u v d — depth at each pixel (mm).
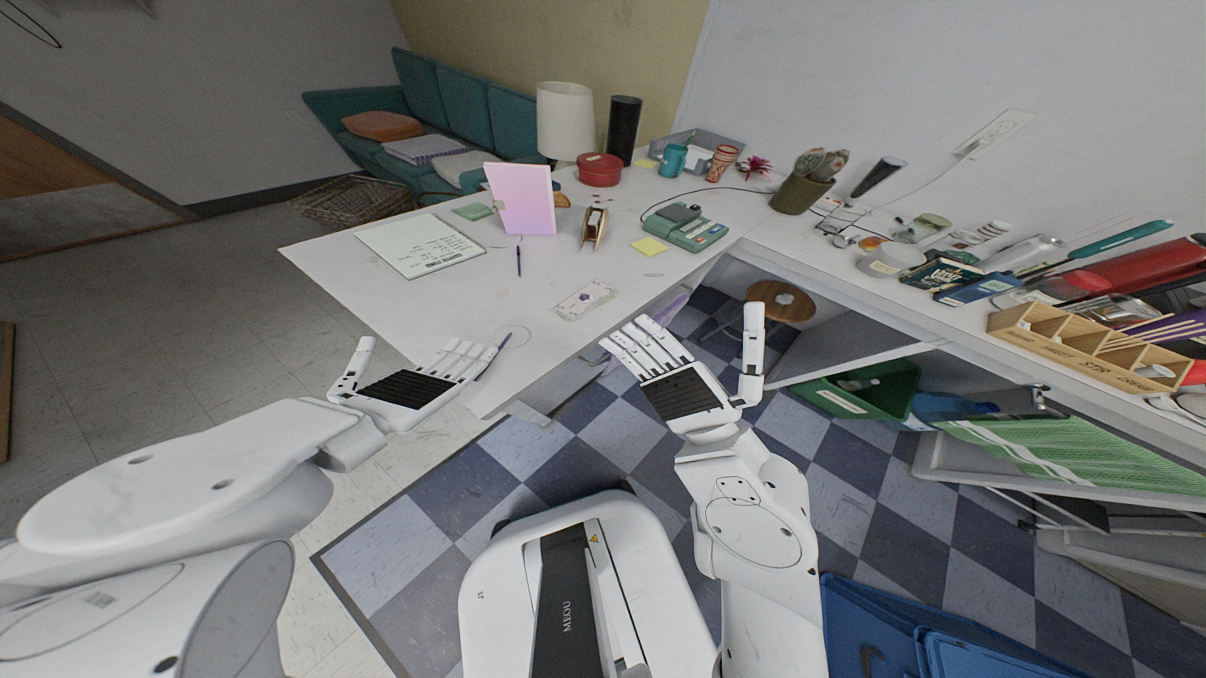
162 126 1301
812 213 866
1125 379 531
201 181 1498
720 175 895
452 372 325
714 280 1660
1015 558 997
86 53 1078
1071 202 707
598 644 362
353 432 200
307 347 1195
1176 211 634
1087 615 918
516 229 630
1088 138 628
